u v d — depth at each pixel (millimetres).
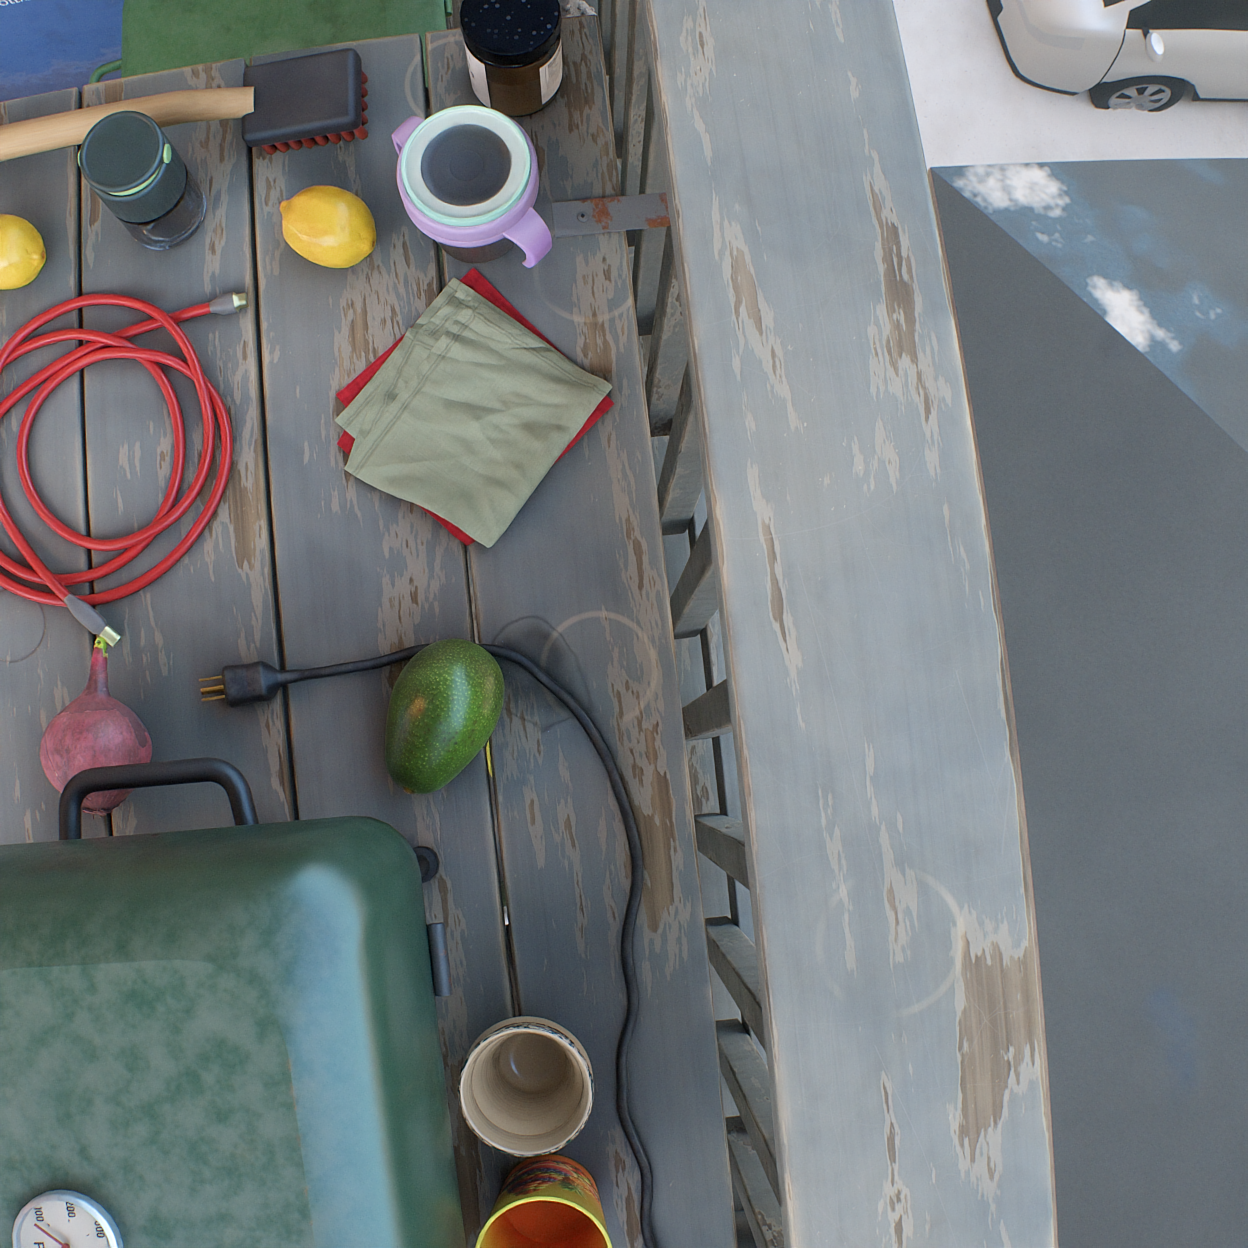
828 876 706
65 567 955
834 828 709
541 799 939
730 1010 1746
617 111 1647
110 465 961
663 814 938
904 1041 698
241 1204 656
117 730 882
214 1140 659
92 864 702
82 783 798
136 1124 660
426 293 973
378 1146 674
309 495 959
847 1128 693
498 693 898
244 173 983
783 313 735
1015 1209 688
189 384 967
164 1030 665
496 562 955
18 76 1756
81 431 967
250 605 952
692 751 1779
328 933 679
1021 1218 688
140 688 946
